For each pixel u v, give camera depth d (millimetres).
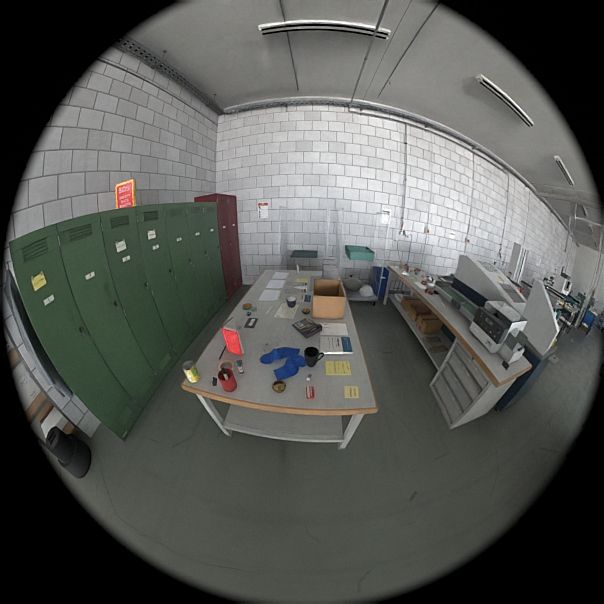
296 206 3217
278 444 1089
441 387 1330
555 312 1485
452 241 3213
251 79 1562
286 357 1044
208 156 2531
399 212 3111
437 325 1979
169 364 1552
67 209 440
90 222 568
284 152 2776
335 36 723
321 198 3129
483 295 1456
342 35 692
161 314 1494
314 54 1090
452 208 2902
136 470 504
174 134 1522
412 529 347
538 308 661
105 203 872
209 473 759
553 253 2519
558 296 1215
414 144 2457
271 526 487
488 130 1404
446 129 2001
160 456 725
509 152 1534
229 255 3155
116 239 859
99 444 460
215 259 2653
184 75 926
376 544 321
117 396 761
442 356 1629
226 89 1684
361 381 875
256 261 3718
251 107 2227
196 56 715
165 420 1042
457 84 844
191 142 1943
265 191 3108
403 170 2739
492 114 946
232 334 977
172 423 1042
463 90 888
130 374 973
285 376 901
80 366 474
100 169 666
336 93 2060
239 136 2607
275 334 1244
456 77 725
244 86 1717
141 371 1118
